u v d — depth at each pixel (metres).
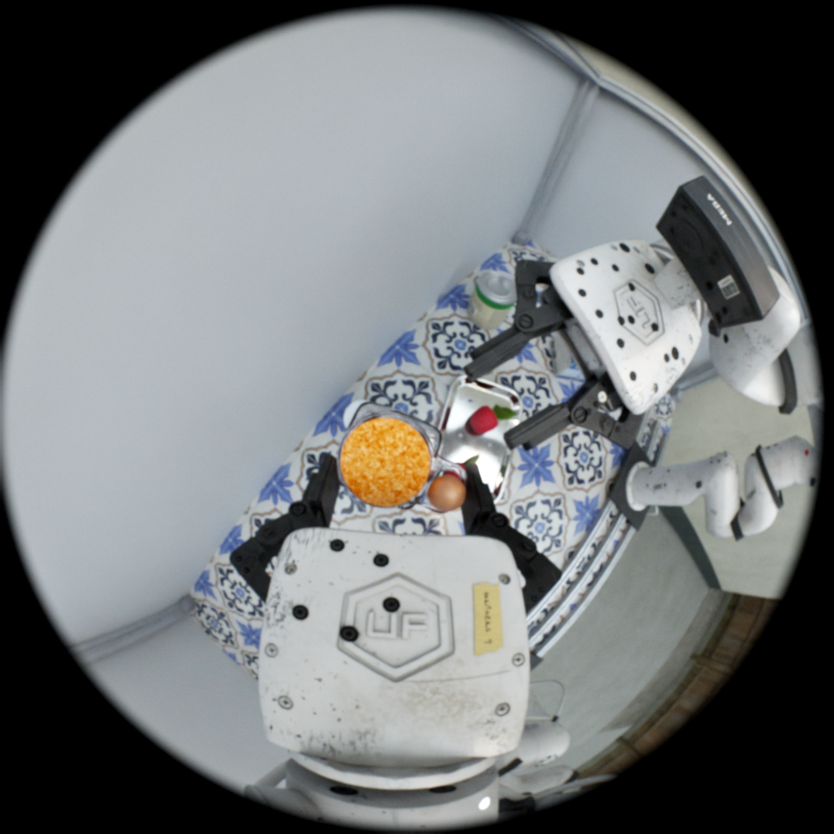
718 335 0.082
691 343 0.087
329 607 0.069
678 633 0.891
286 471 0.491
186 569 0.343
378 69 0.052
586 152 0.264
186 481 0.243
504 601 0.075
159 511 0.210
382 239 0.263
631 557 1.171
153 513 0.200
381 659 0.055
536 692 0.936
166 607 0.309
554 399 0.538
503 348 0.133
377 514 0.480
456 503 0.138
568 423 0.131
